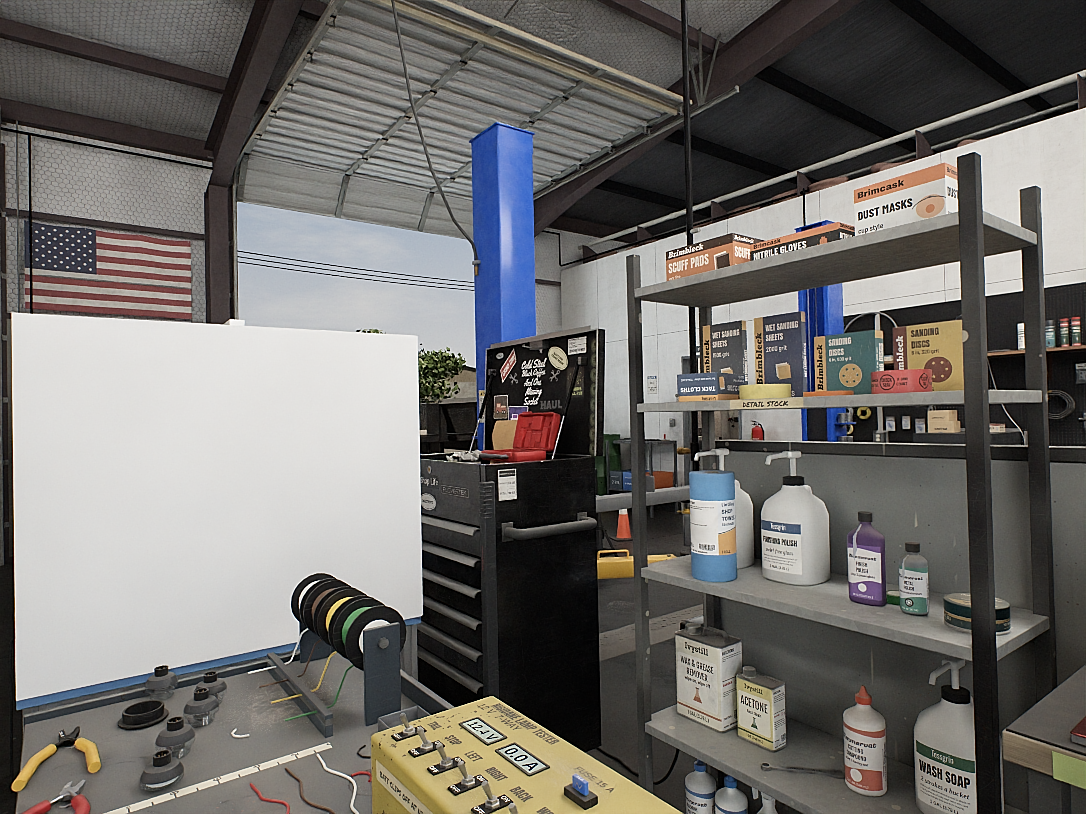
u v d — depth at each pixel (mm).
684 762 2506
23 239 6703
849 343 1623
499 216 3284
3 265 6530
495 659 2099
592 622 2353
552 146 7699
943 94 8581
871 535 1456
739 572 1789
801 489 1692
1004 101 5842
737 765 1625
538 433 2570
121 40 6031
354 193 8456
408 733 747
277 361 1743
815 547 1640
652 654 3640
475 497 2149
